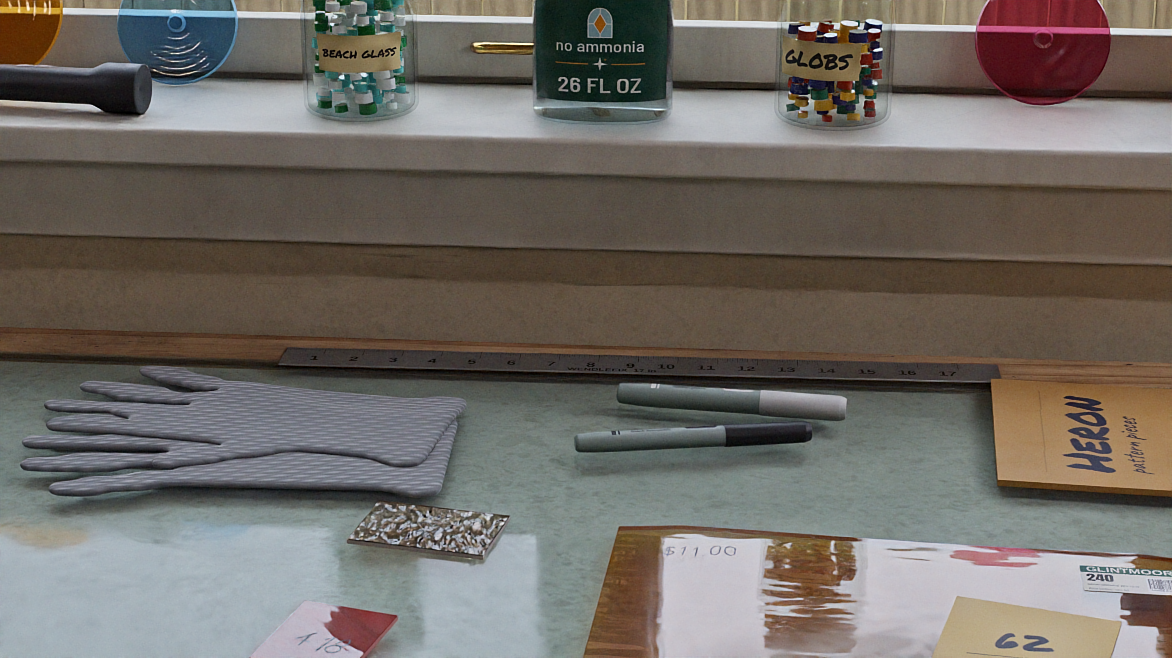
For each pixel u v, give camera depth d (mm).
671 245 1406
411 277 1444
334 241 1425
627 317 1441
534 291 1440
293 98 1455
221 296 1460
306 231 1424
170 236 1433
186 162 1387
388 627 1044
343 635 1034
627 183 1394
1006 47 1464
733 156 1355
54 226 1437
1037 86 1471
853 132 1376
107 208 1430
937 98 1458
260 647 1023
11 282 1469
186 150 1384
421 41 1496
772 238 1399
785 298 1428
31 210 1435
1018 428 1271
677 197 1395
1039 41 1460
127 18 1507
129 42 1513
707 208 1396
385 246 1438
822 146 1350
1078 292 1409
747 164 1356
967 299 1417
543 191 1401
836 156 1350
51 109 1427
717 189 1391
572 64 1376
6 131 1389
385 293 1450
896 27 1472
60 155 1392
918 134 1372
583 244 1411
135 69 1400
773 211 1393
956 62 1470
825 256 1402
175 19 1505
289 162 1381
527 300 1443
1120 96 1493
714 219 1398
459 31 1491
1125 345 1419
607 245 1410
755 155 1354
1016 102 1449
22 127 1389
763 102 1447
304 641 1029
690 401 1300
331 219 1420
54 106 1434
